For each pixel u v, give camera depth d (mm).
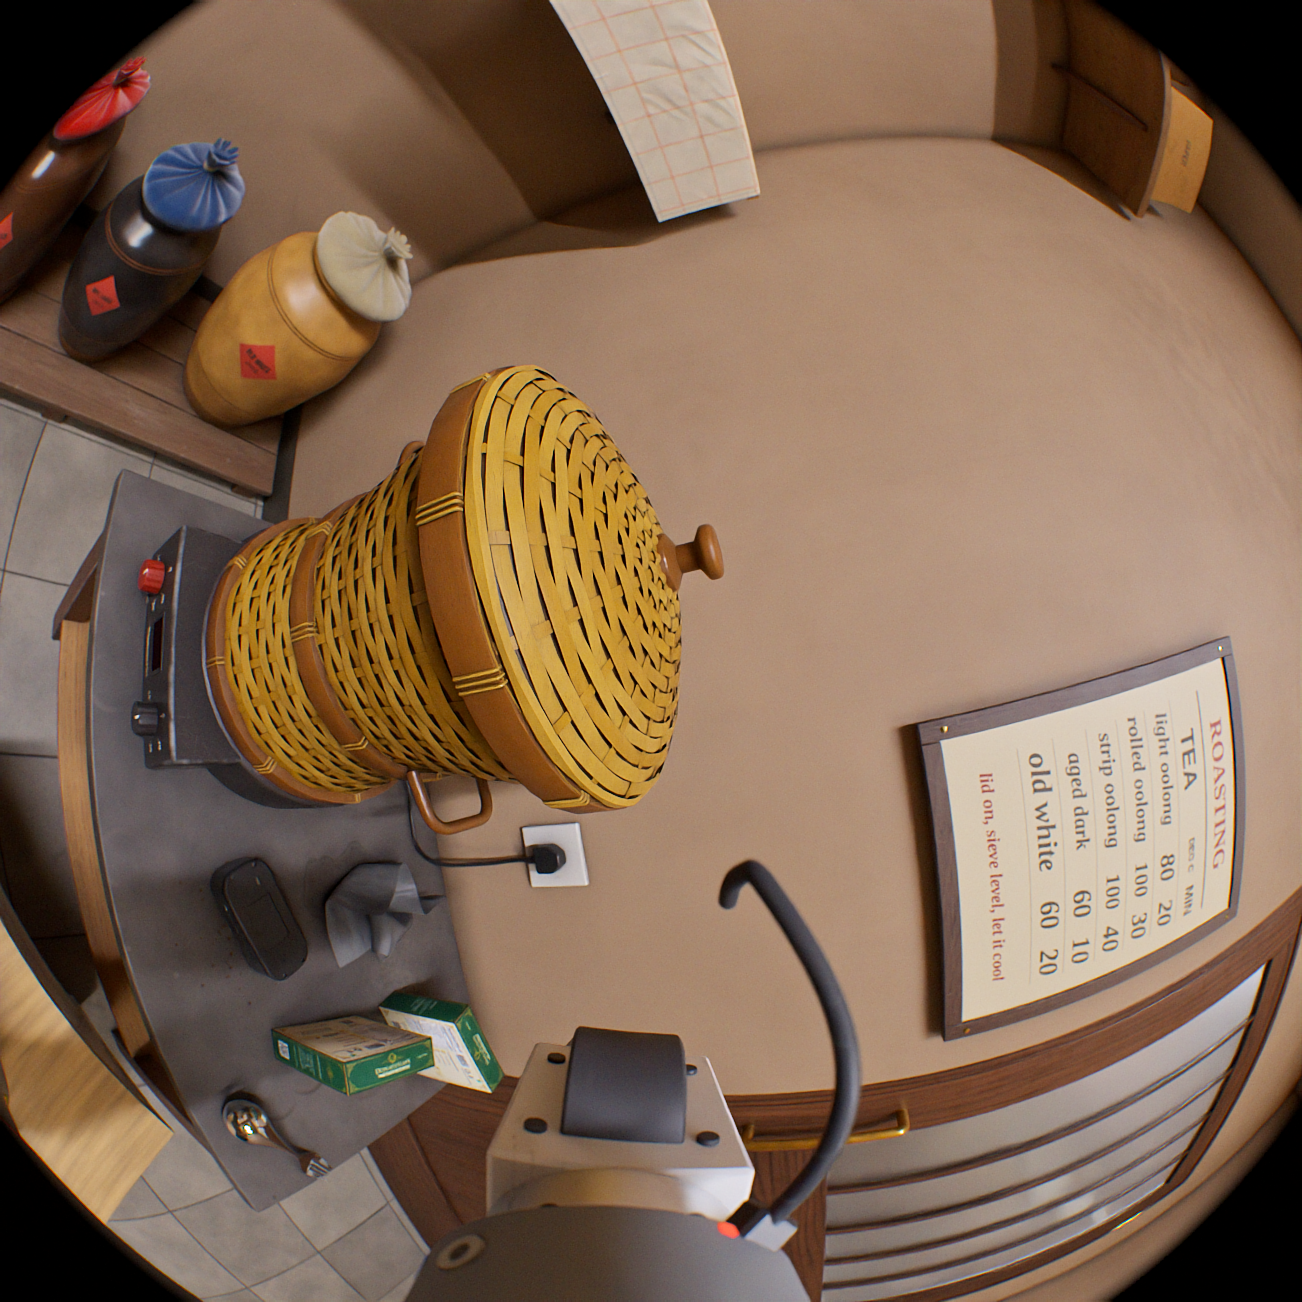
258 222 599
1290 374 286
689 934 593
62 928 352
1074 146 431
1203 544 425
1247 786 358
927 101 504
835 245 644
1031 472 527
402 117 505
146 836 304
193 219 344
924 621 556
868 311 617
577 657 265
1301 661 322
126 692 316
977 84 404
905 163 618
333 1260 388
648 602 330
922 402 582
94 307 327
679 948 595
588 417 362
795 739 587
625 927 619
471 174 691
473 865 655
